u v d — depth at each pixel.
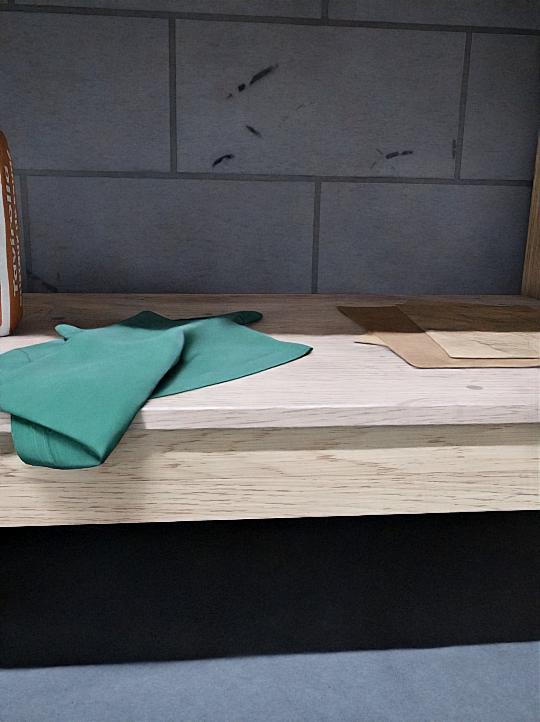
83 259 0.933
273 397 0.460
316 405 0.446
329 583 0.679
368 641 0.592
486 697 0.529
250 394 0.466
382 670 0.557
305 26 0.889
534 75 0.936
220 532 0.775
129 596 0.650
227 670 0.553
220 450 0.454
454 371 0.537
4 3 0.846
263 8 0.879
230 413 0.440
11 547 0.734
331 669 0.557
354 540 0.763
